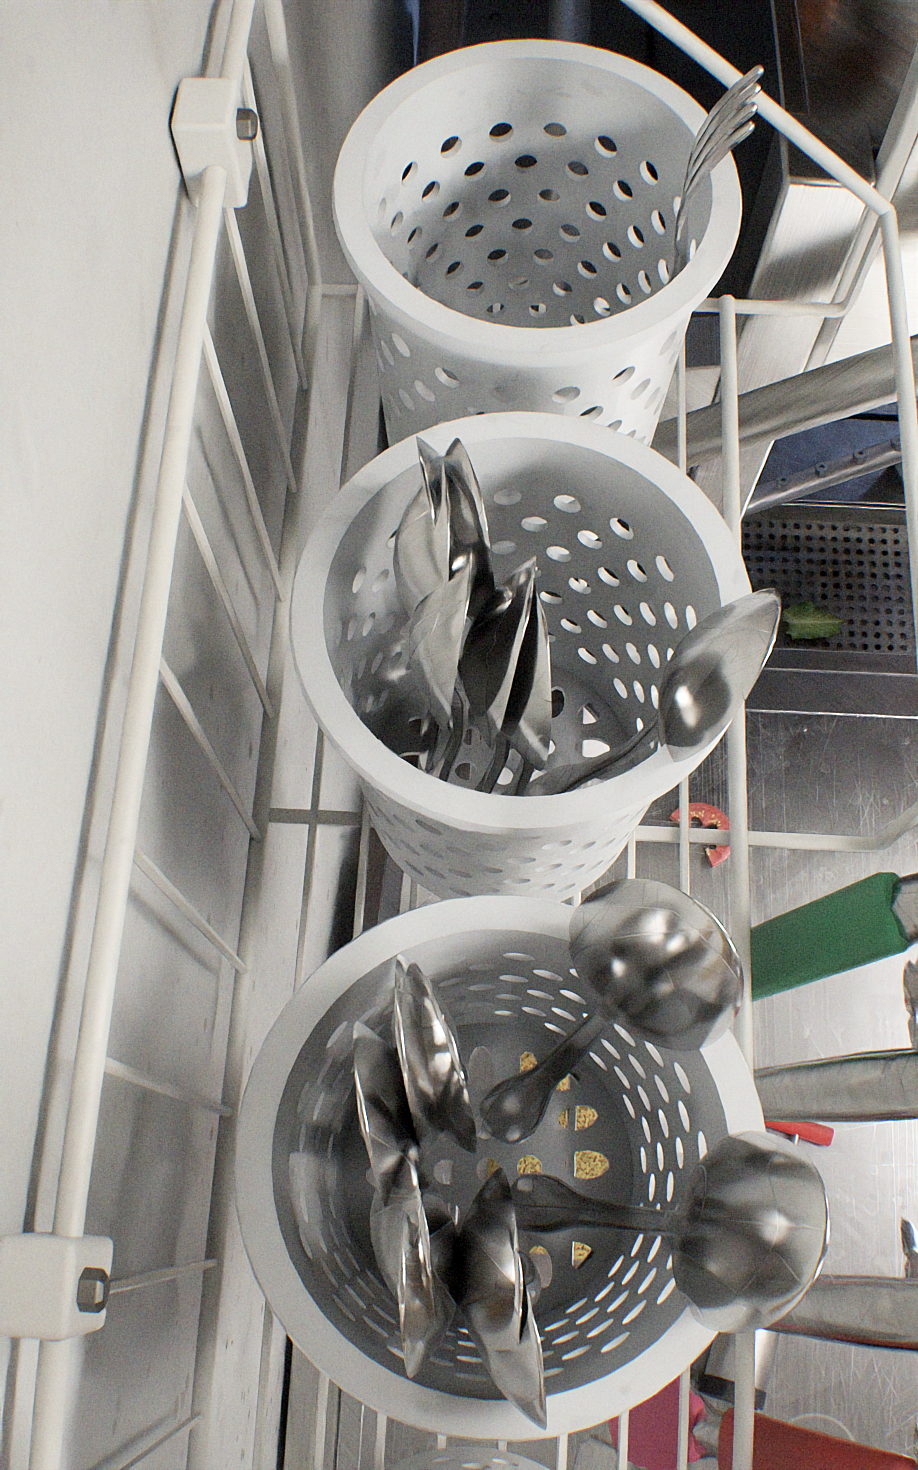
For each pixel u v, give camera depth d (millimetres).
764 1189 251
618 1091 401
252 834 442
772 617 291
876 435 1310
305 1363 667
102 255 279
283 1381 672
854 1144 935
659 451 620
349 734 314
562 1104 415
